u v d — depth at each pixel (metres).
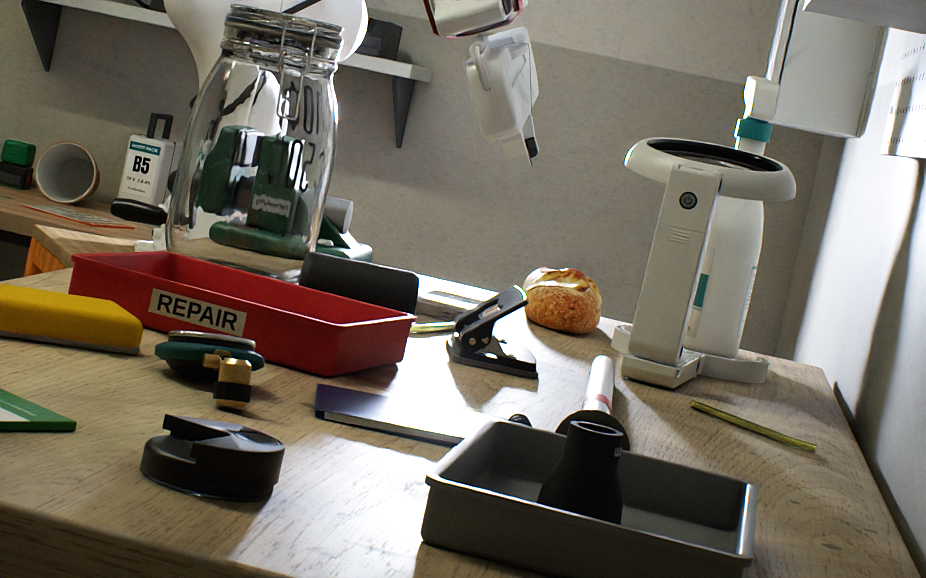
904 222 1.646
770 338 3.183
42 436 0.930
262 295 1.448
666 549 0.850
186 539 0.798
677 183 1.577
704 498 1.040
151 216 1.996
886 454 1.418
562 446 1.057
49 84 3.421
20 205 3.074
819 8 1.552
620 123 3.227
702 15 3.199
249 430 0.926
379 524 0.896
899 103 1.682
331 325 1.267
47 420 0.943
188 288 1.306
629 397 1.482
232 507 0.869
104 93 3.402
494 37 1.917
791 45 2.385
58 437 0.935
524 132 1.924
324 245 1.891
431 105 3.289
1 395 0.978
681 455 1.265
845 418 1.634
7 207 3.006
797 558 1.017
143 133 3.388
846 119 2.373
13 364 1.095
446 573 0.832
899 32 2.128
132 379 1.126
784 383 1.785
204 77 2.381
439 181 3.288
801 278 2.915
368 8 3.308
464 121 3.278
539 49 3.252
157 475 0.884
